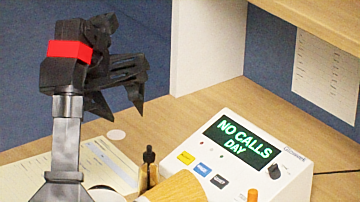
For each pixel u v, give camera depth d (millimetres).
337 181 2033
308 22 1859
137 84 1673
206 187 1943
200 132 2048
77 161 1545
